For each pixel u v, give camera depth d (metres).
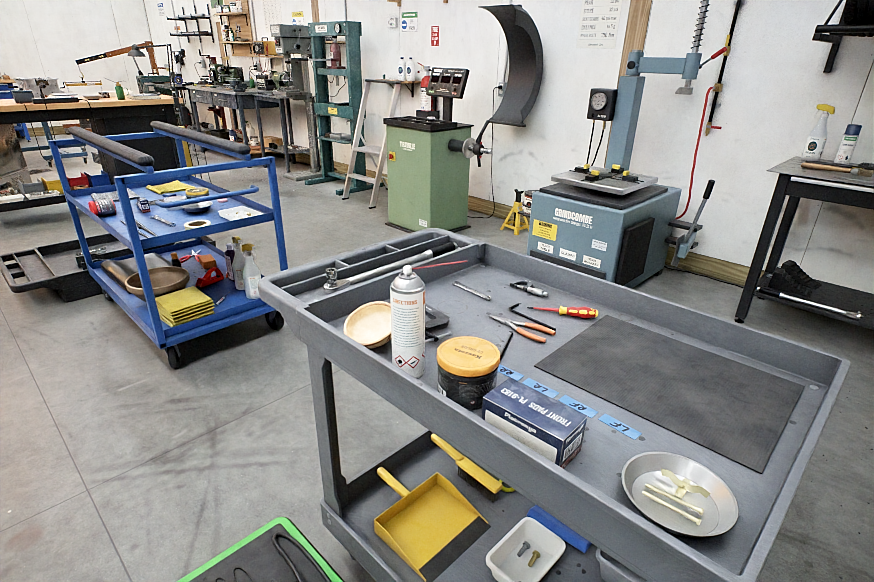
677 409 0.910
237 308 2.421
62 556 1.473
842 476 1.811
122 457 1.834
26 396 2.144
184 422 2.012
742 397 0.946
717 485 0.716
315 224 4.348
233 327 2.708
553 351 1.087
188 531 1.557
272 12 6.155
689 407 0.916
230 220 2.380
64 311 2.839
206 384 2.243
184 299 2.345
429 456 1.620
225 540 1.531
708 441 0.835
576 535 1.345
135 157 1.939
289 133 6.531
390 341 1.113
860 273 2.856
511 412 0.792
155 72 8.792
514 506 1.446
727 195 3.217
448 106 4.042
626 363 1.044
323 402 1.186
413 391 0.878
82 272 2.937
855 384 2.329
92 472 1.767
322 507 1.364
